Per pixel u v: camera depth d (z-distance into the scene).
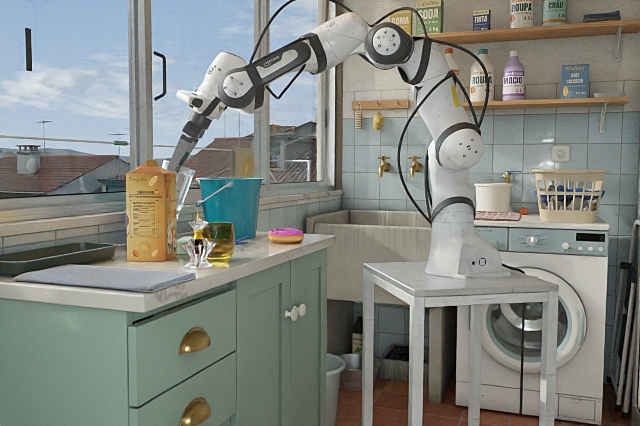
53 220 1.418
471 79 3.064
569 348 2.510
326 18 3.386
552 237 2.544
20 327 1.126
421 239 2.722
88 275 1.150
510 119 3.128
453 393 2.923
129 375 1.050
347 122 3.432
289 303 1.669
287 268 1.648
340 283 2.869
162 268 1.289
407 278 1.566
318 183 3.343
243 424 1.428
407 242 2.745
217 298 1.296
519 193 3.136
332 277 2.881
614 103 2.847
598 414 2.533
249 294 1.438
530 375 2.616
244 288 1.413
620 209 2.978
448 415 2.662
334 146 3.435
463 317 2.699
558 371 2.575
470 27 3.175
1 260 1.268
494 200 2.960
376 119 3.304
